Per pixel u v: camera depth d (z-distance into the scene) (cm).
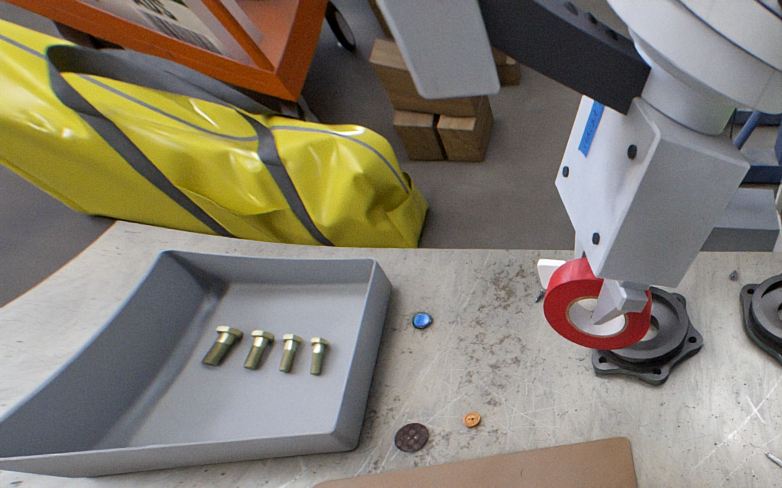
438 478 49.1
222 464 49.1
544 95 231.8
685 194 22.8
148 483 48.1
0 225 164.7
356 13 245.7
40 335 55.1
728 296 64.6
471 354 57.3
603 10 276.0
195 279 57.7
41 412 47.4
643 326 33.1
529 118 221.6
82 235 166.0
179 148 147.9
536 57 18.5
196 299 57.3
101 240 61.4
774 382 58.0
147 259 60.8
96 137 148.2
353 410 50.1
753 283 66.1
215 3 168.0
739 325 62.2
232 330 54.9
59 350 54.4
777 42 17.8
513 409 54.0
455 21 14.5
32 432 47.0
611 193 23.2
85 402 49.1
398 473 49.1
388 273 62.8
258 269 58.0
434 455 50.7
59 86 143.9
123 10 177.7
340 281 60.4
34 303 56.8
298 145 149.0
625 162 22.0
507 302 61.6
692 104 21.0
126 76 144.7
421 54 14.8
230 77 180.6
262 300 58.9
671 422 54.4
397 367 55.8
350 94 218.1
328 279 60.0
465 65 15.3
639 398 55.7
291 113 188.2
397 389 54.3
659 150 20.4
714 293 64.7
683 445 53.0
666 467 51.6
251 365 53.5
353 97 217.4
